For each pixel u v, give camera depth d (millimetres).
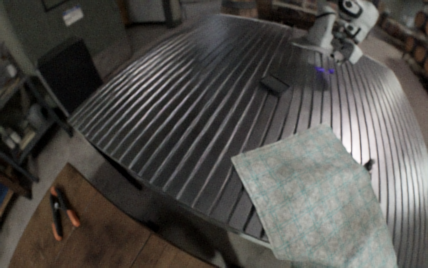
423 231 198
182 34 952
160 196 1167
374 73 691
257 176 393
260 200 357
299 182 351
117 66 2309
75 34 1479
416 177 316
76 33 1484
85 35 1611
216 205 373
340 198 333
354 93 573
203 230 1014
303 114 509
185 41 880
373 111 507
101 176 1268
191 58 745
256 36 892
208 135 478
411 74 2346
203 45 842
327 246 269
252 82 614
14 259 212
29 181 1206
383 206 295
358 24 431
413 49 2243
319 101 544
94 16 1588
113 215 348
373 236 254
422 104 1653
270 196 360
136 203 1134
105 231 322
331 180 350
